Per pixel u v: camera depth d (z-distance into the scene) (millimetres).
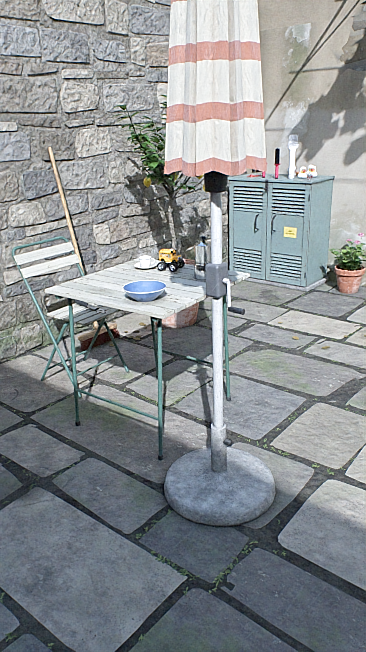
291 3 4388
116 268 2788
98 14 3489
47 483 2292
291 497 2149
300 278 4641
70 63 3416
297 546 1908
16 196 3310
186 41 1533
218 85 1541
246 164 1646
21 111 3218
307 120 4604
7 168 3234
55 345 2958
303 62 4483
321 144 4587
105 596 1738
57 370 3336
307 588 1739
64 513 2111
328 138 4533
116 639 1596
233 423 2681
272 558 1860
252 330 3842
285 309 4231
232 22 1498
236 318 4083
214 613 1664
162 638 1592
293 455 2414
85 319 2844
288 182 4418
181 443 2533
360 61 4201
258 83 1587
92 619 1661
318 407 2799
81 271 3229
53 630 1632
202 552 1895
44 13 3214
